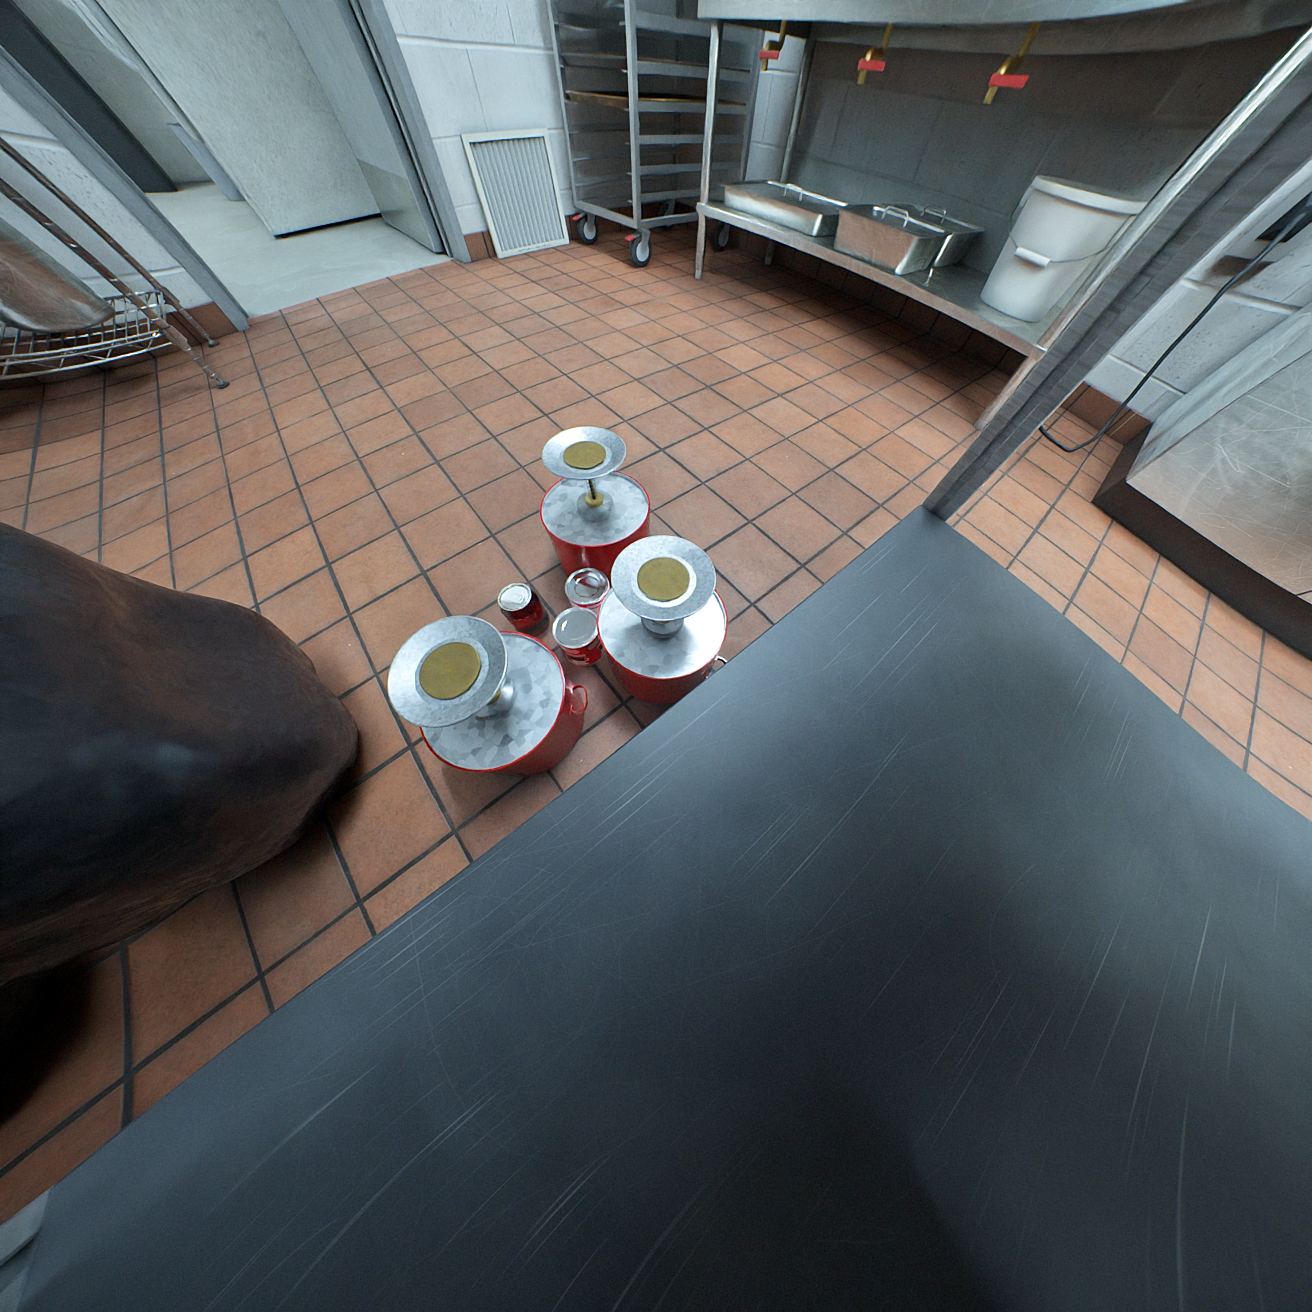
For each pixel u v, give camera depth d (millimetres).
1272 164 183
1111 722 355
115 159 1960
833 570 725
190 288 1000
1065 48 739
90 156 798
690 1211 187
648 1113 210
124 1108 325
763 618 664
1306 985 250
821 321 1290
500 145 1209
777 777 318
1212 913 271
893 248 896
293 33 1321
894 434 963
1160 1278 185
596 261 1481
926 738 340
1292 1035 236
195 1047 347
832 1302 173
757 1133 206
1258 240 692
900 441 950
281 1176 183
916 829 302
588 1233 180
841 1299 173
